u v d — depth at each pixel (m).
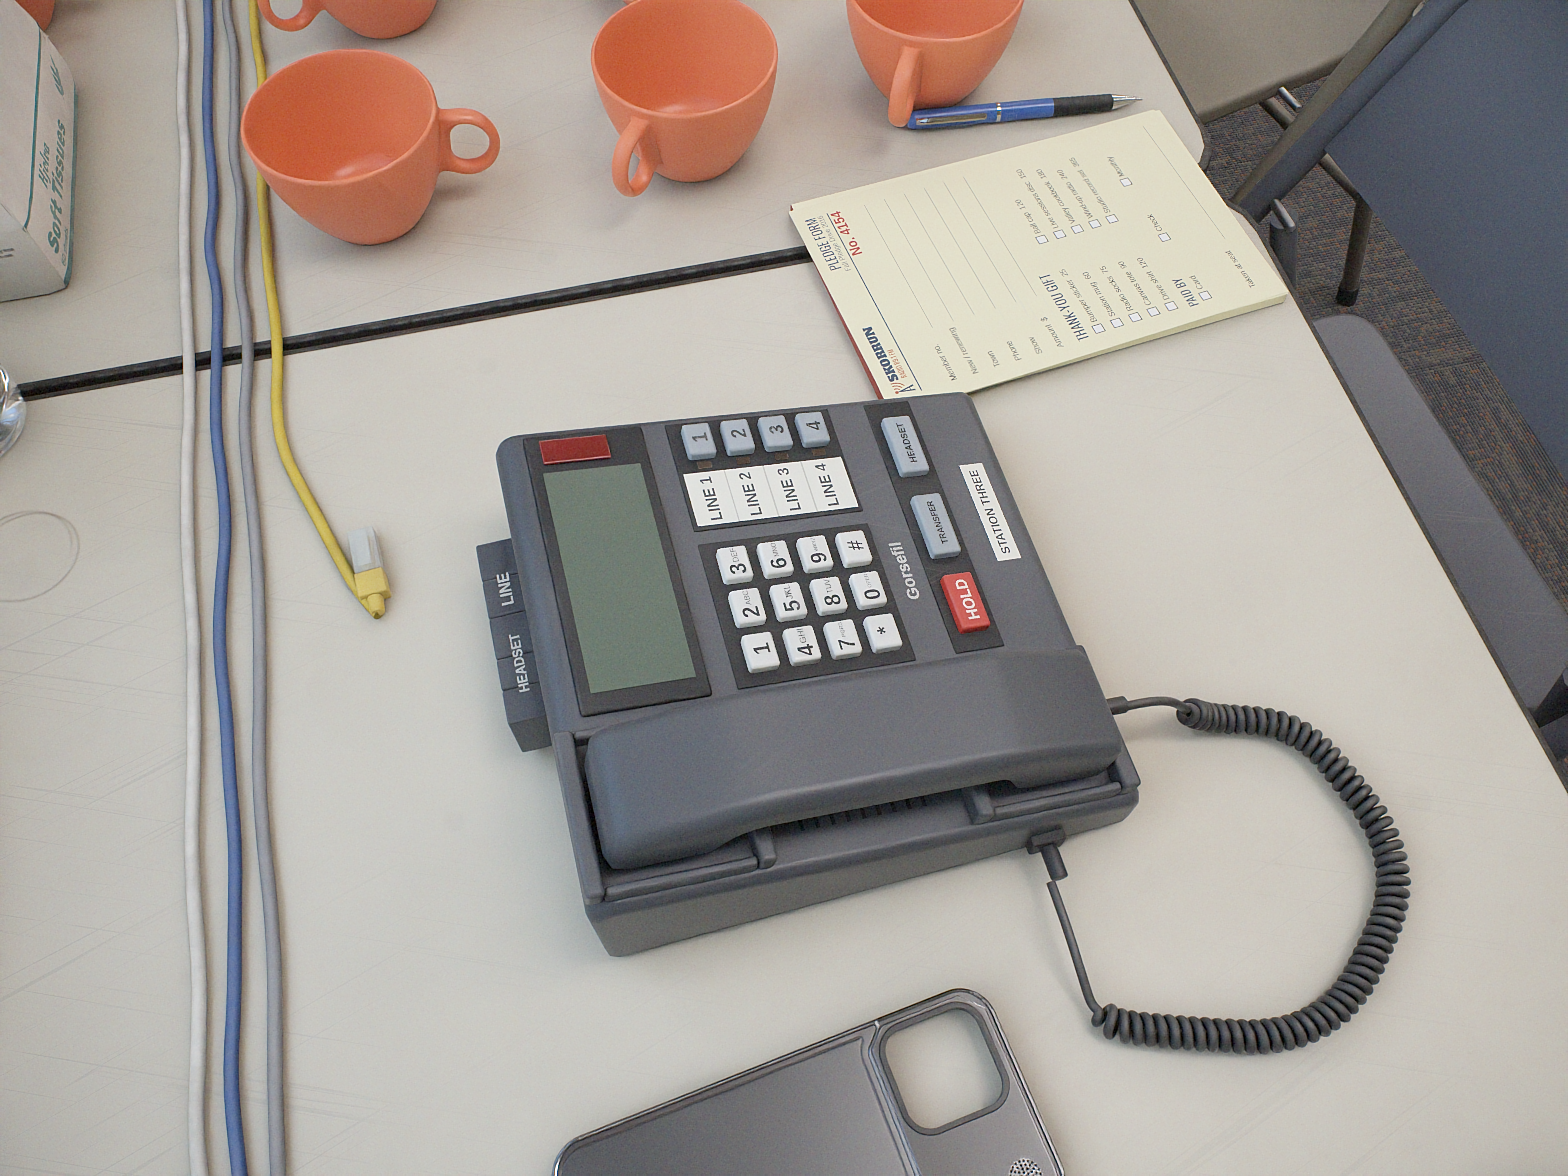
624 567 0.491
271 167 0.627
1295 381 0.615
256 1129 0.457
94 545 0.573
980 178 0.669
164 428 0.604
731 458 0.530
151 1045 0.471
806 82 0.716
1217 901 0.495
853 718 0.435
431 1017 0.475
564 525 0.495
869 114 0.704
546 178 0.681
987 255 0.644
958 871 0.501
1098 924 0.491
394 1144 0.455
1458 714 0.532
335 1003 0.478
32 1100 0.462
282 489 0.587
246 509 0.577
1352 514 0.579
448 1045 0.471
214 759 0.524
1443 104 0.830
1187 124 0.699
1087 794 0.472
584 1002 0.478
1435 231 0.843
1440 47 0.827
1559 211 0.778
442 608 0.558
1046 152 0.678
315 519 0.573
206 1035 0.471
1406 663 0.544
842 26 0.738
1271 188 0.928
